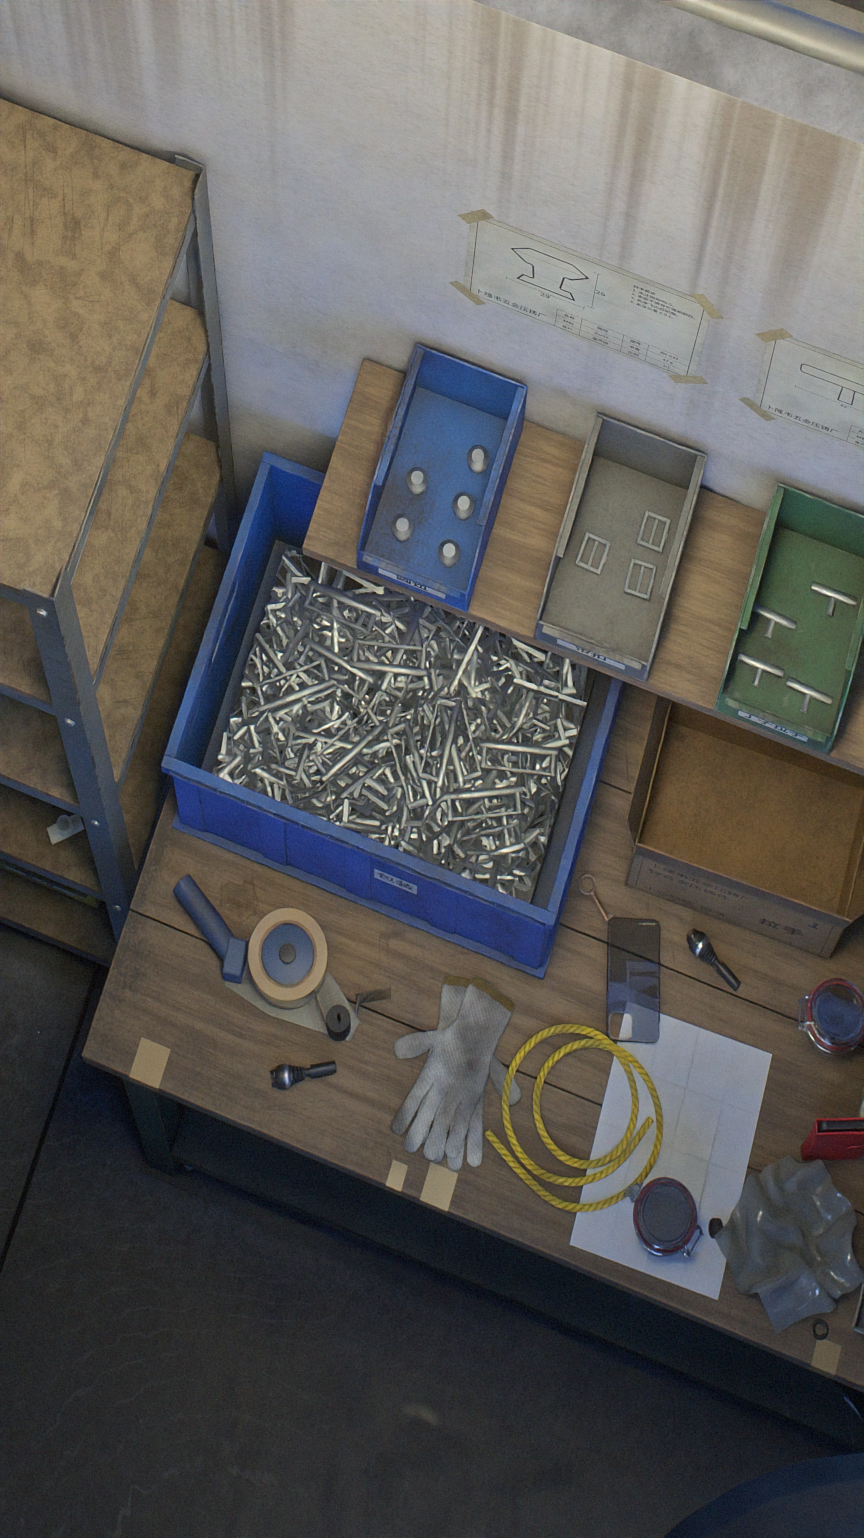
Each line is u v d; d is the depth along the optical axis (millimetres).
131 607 4494
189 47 3616
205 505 4547
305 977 4388
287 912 4420
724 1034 4412
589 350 3883
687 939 4452
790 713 3978
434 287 3901
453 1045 4397
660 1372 5074
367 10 3388
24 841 4806
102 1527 4995
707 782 4534
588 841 4508
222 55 3602
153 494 4107
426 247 3816
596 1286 4926
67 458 3720
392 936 4462
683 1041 4408
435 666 4489
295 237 3934
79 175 3847
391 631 4504
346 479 4092
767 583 4038
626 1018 4419
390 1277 5126
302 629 4492
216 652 4380
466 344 4006
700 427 3946
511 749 4412
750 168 3358
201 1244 5145
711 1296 4288
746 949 4454
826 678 3994
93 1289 5121
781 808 4521
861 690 3993
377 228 3824
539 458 4102
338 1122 4372
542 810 4426
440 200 3697
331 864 4395
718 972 4423
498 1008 4417
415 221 3769
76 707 3973
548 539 4063
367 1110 4377
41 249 3813
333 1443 5038
